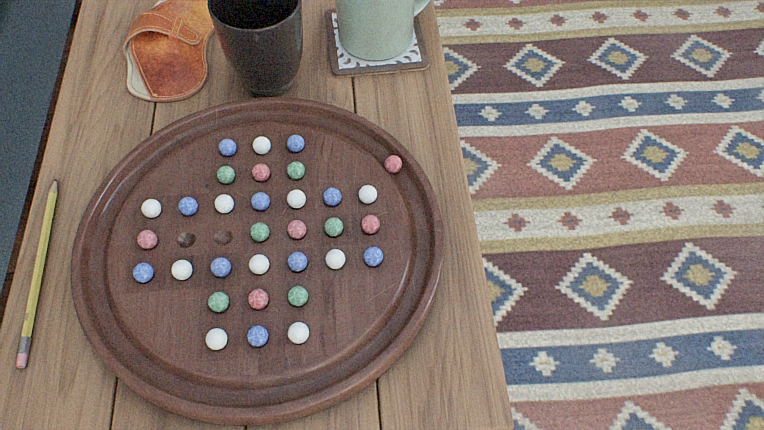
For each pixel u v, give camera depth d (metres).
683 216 1.068
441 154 0.599
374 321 0.486
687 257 1.027
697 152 1.142
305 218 0.535
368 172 0.561
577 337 0.955
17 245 1.042
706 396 0.908
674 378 0.922
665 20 1.326
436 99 0.636
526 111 1.192
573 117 1.185
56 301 0.518
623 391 0.911
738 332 0.960
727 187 1.101
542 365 0.931
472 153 1.139
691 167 1.124
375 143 0.586
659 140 1.156
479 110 1.193
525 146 1.148
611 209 1.076
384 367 0.470
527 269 1.015
